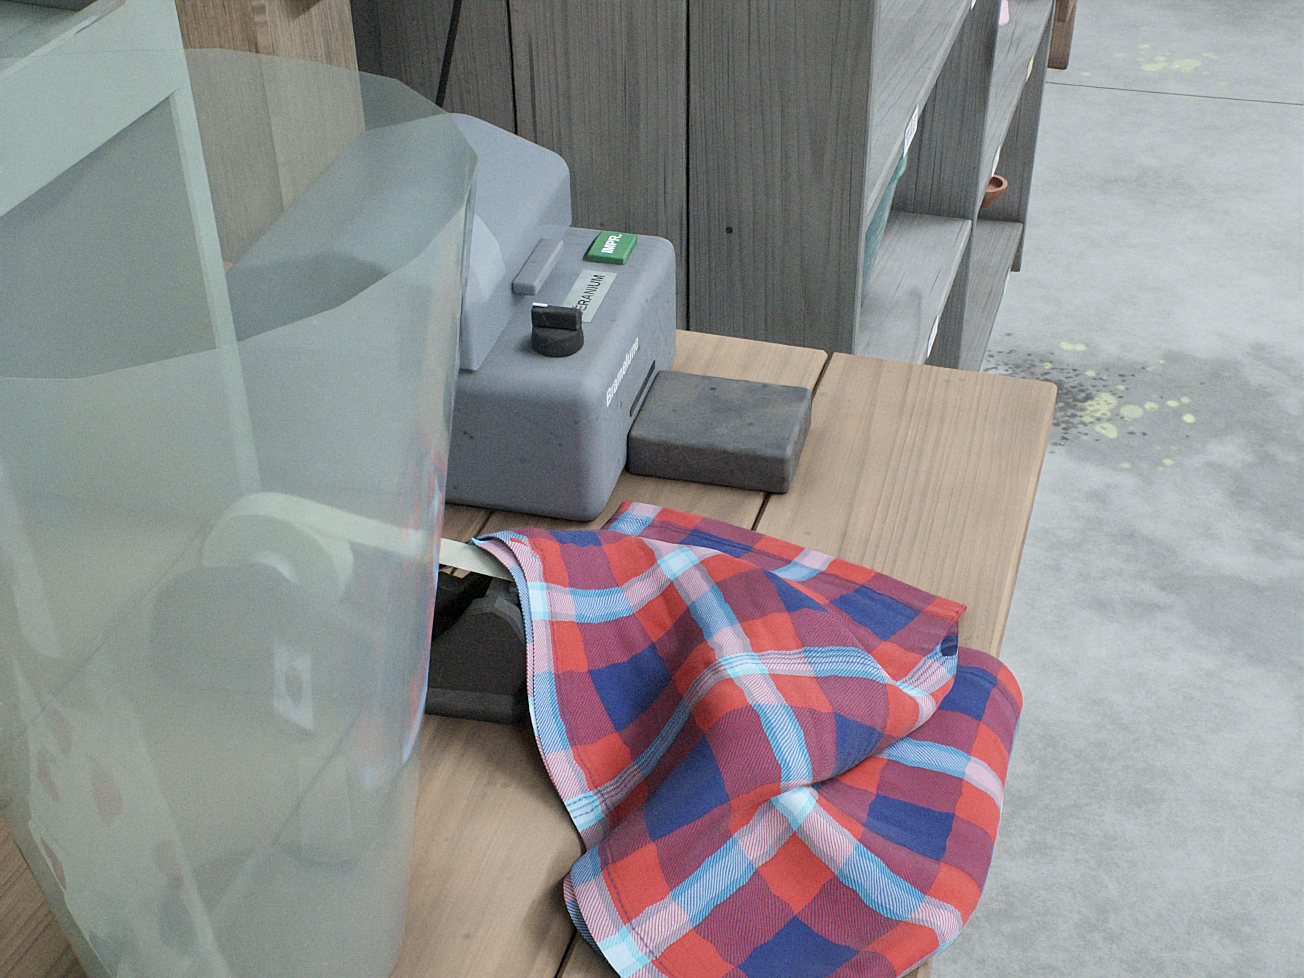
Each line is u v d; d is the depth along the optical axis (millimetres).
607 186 1469
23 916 797
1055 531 2585
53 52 772
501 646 862
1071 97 3891
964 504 1051
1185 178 3553
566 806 840
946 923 772
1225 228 3374
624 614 917
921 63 1721
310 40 1340
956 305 2375
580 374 990
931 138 2255
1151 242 3330
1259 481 2690
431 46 1445
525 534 893
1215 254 3289
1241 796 2149
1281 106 3833
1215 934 1977
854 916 785
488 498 1033
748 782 780
